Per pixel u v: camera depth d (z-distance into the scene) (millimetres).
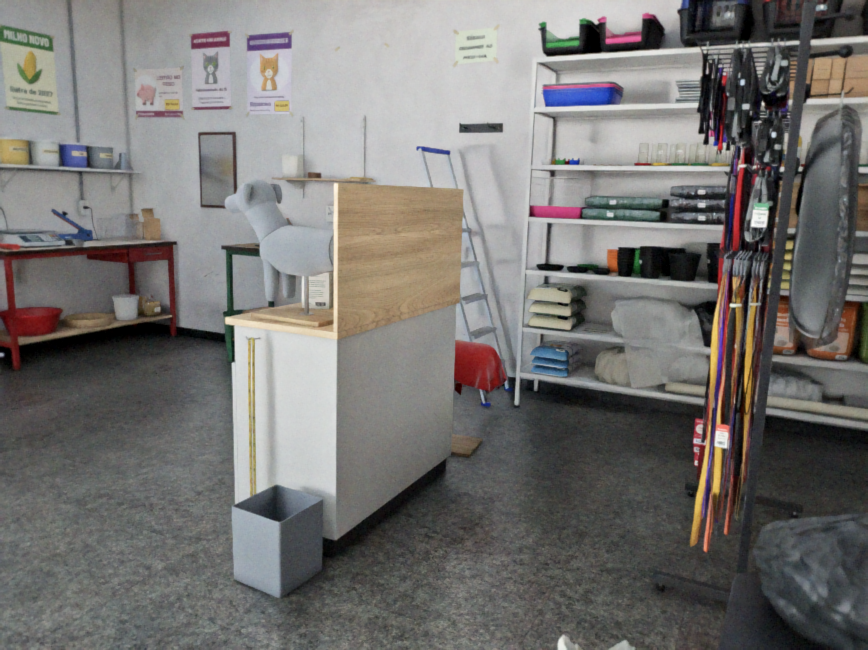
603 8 4223
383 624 2157
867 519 1292
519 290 4735
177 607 2214
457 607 2256
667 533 2801
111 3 5901
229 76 5576
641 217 3923
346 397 2462
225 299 5952
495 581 2415
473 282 4881
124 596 2265
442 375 3173
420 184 4954
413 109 4892
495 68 4581
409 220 2716
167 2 5752
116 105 6045
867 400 3800
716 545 2717
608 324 4494
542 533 2769
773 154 2121
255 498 2425
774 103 2302
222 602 2247
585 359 4598
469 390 4758
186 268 6103
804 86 1978
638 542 2720
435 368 3098
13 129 5276
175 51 5791
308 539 2360
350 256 2370
